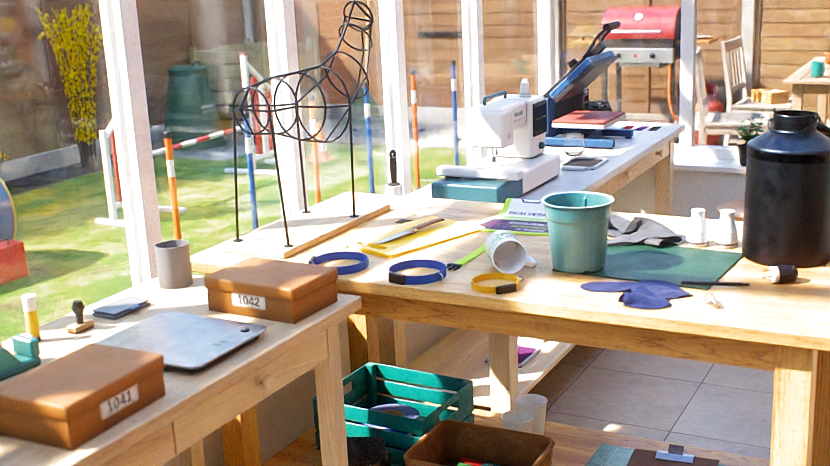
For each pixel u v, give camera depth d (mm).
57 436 1683
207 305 2360
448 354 3794
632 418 3718
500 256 2496
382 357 3526
